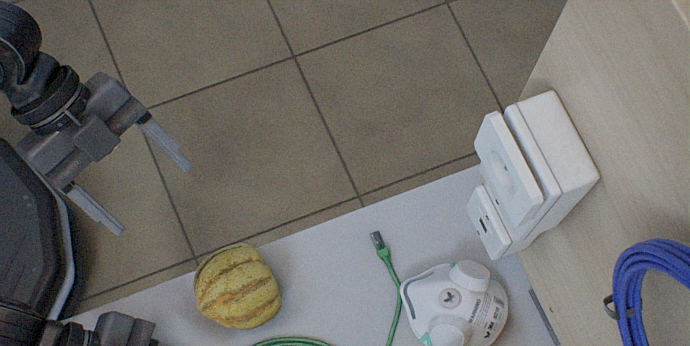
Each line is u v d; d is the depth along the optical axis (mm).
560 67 769
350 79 2065
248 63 2074
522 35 2096
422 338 1127
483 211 997
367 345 1136
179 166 1024
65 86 922
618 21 642
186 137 2027
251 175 2005
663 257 644
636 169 710
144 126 992
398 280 1153
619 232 791
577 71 740
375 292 1153
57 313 1752
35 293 1675
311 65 2074
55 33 2090
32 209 1715
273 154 2018
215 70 2069
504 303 1124
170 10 2107
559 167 778
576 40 719
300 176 2005
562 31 737
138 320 1032
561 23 732
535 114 790
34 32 916
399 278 1158
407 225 1176
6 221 1709
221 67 2071
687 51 574
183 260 1955
